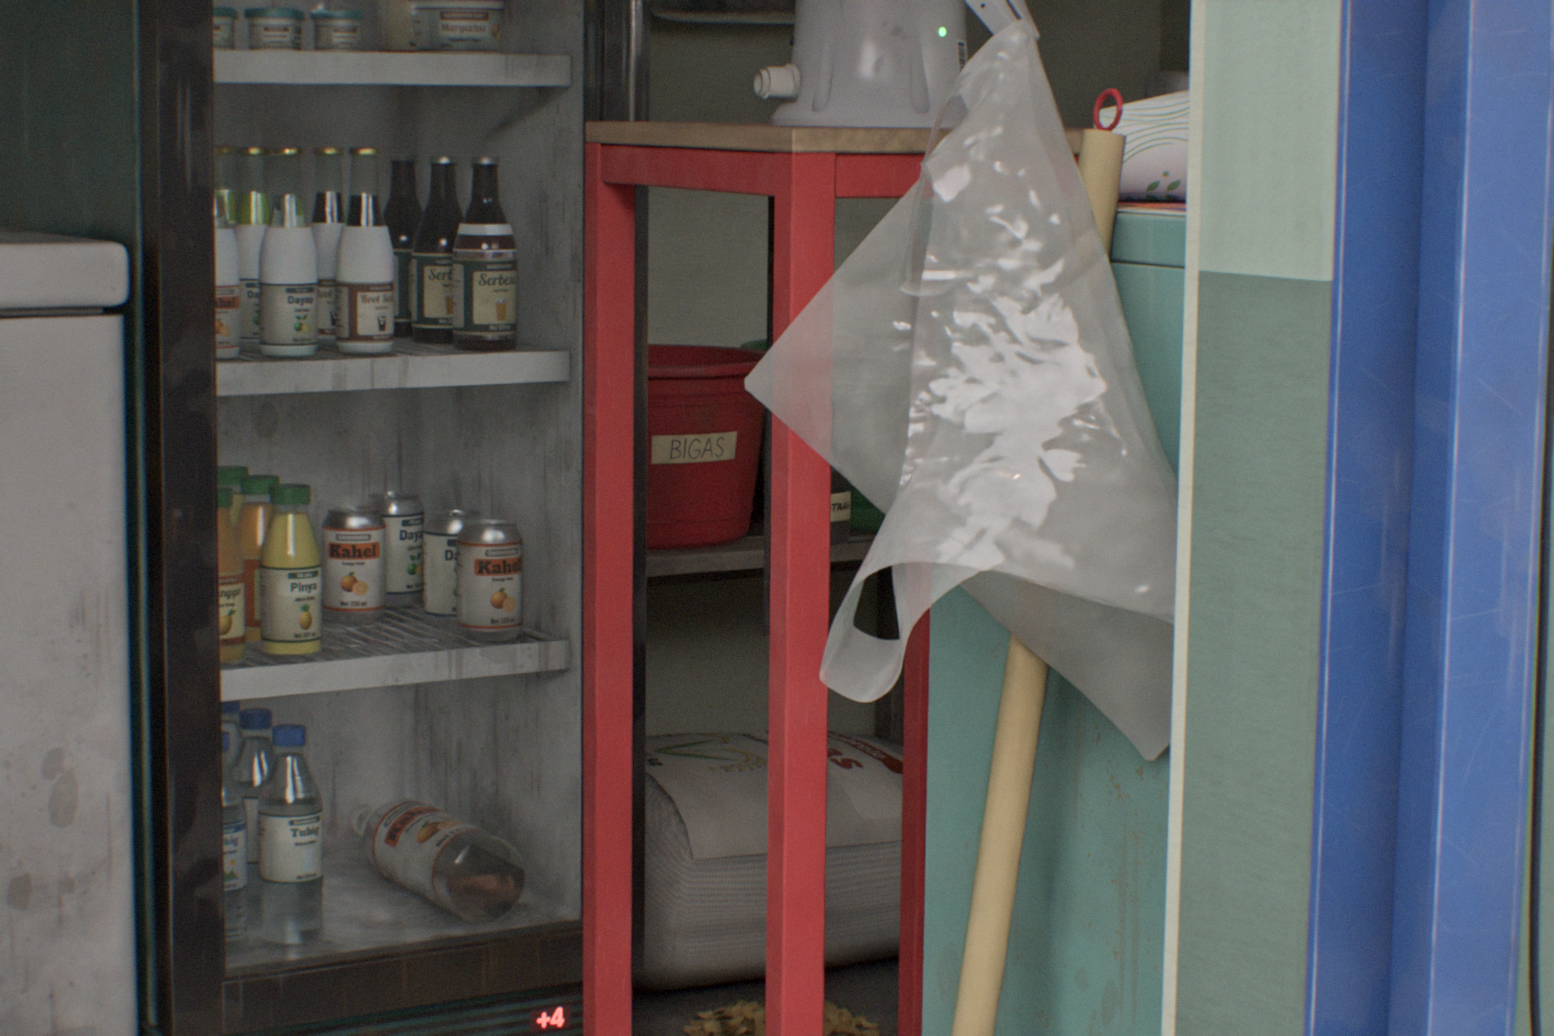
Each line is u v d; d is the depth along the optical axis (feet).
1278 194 4.621
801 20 7.195
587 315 7.789
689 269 11.876
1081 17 12.694
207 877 9.204
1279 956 4.726
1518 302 4.378
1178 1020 4.956
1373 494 4.623
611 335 7.738
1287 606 4.662
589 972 7.997
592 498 7.811
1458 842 4.448
